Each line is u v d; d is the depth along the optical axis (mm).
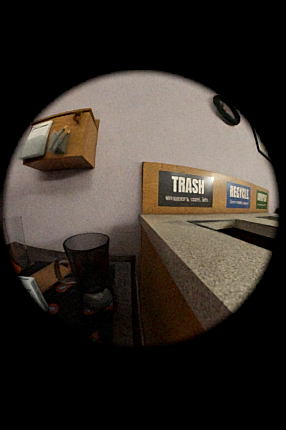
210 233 149
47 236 365
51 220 363
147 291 261
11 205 315
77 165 322
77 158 264
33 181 332
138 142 384
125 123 367
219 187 436
